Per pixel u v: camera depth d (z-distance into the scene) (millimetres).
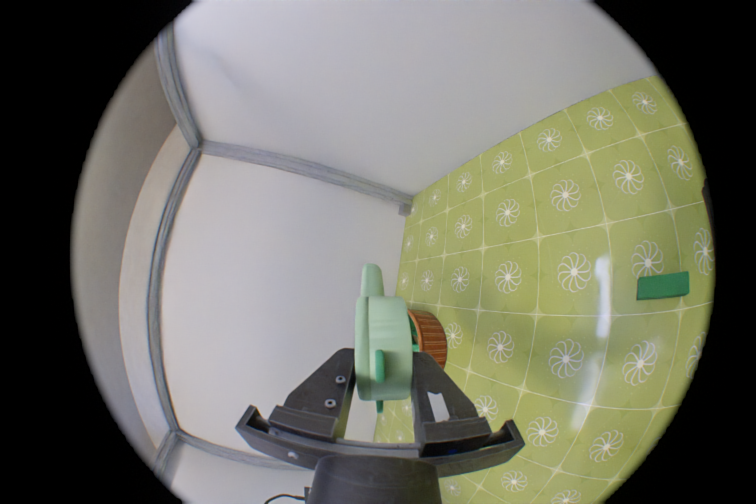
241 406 423
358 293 679
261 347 507
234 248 505
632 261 135
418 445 70
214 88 233
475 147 451
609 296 164
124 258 384
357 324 136
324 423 71
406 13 145
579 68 123
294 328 567
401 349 128
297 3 100
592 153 195
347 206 696
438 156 521
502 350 314
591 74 115
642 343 90
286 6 99
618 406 83
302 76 279
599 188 191
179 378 319
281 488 275
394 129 442
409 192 755
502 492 146
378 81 302
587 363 165
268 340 522
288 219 598
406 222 786
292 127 440
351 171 657
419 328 428
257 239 545
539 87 218
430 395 101
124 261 383
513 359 287
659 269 87
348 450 62
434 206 631
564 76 162
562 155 256
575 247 231
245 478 237
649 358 69
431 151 506
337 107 378
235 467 263
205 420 323
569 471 79
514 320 311
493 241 397
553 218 275
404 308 151
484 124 367
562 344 215
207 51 114
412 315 459
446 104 339
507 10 90
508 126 349
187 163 388
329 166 634
